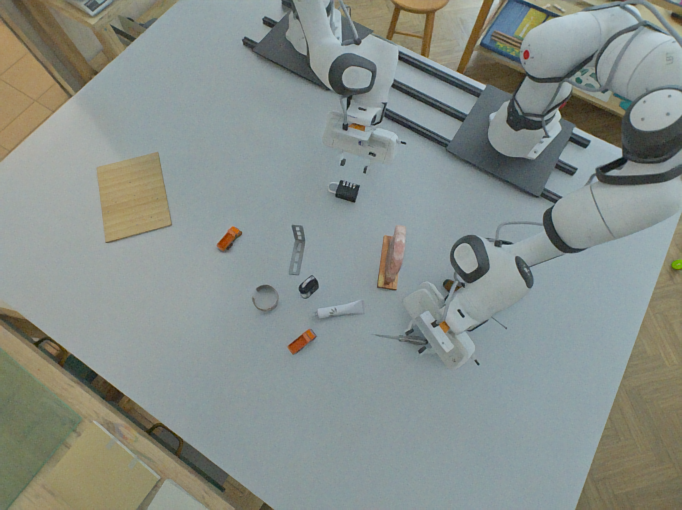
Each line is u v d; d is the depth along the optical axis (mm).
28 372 938
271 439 883
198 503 844
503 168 1107
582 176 1130
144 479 855
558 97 916
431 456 873
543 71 814
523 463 870
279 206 1090
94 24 1486
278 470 862
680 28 2257
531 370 939
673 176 603
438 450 878
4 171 1124
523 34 2213
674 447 1670
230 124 1186
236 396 915
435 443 883
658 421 1705
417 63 1249
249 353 949
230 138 1168
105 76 1248
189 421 895
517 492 850
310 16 842
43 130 1174
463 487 852
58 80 2158
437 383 928
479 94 1213
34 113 2263
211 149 1154
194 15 1345
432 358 948
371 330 971
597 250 1049
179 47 1293
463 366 942
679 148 584
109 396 1484
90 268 1023
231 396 915
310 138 1170
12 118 2249
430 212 1086
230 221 1073
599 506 1592
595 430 894
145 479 855
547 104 939
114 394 1493
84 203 1089
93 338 960
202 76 1251
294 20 1184
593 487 1615
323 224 1071
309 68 925
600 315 987
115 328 968
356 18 2544
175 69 1260
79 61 2039
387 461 869
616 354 954
